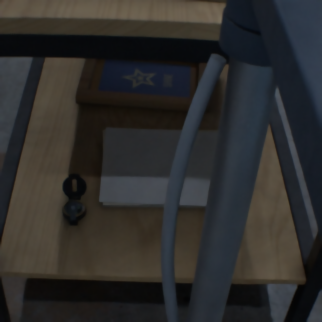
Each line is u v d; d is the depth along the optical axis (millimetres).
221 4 869
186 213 1375
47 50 855
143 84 1744
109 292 1522
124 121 1613
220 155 590
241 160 580
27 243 1286
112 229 1328
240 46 484
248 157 578
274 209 1399
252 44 477
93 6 843
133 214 1365
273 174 1488
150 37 843
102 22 823
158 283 1550
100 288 1529
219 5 866
